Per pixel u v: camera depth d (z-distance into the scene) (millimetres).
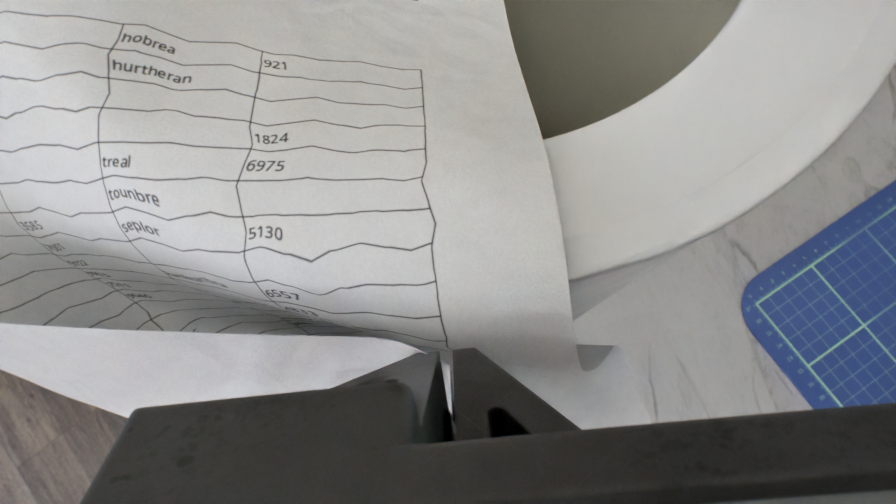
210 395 138
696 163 129
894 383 416
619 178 130
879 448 53
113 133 125
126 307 179
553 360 125
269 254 120
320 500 56
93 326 177
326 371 127
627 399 245
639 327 430
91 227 135
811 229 451
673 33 270
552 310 117
